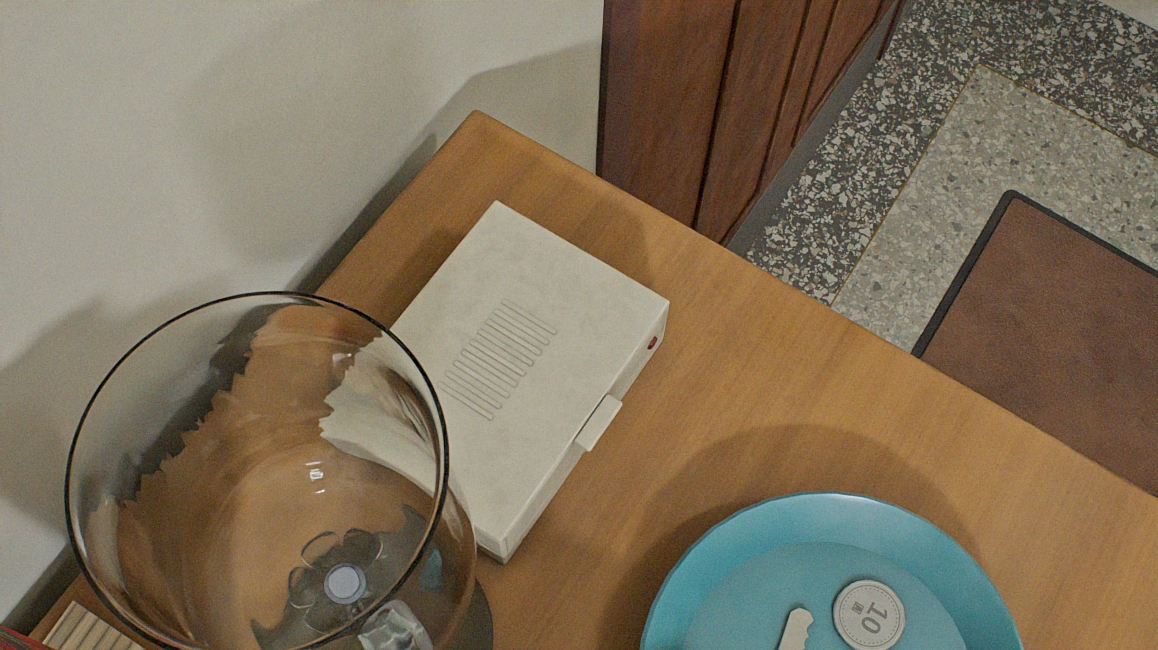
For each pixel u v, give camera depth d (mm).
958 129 1718
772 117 1242
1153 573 407
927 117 1727
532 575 406
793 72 1182
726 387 440
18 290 331
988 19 1819
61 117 310
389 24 441
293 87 406
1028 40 1800
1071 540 413
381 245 466
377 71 453
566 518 416
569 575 407
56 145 314
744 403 437
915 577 401
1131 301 1581
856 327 452
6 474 372
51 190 322
